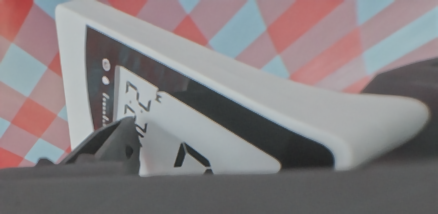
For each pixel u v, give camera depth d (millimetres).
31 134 157
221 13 120
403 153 57
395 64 161
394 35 149
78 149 87
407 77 63
